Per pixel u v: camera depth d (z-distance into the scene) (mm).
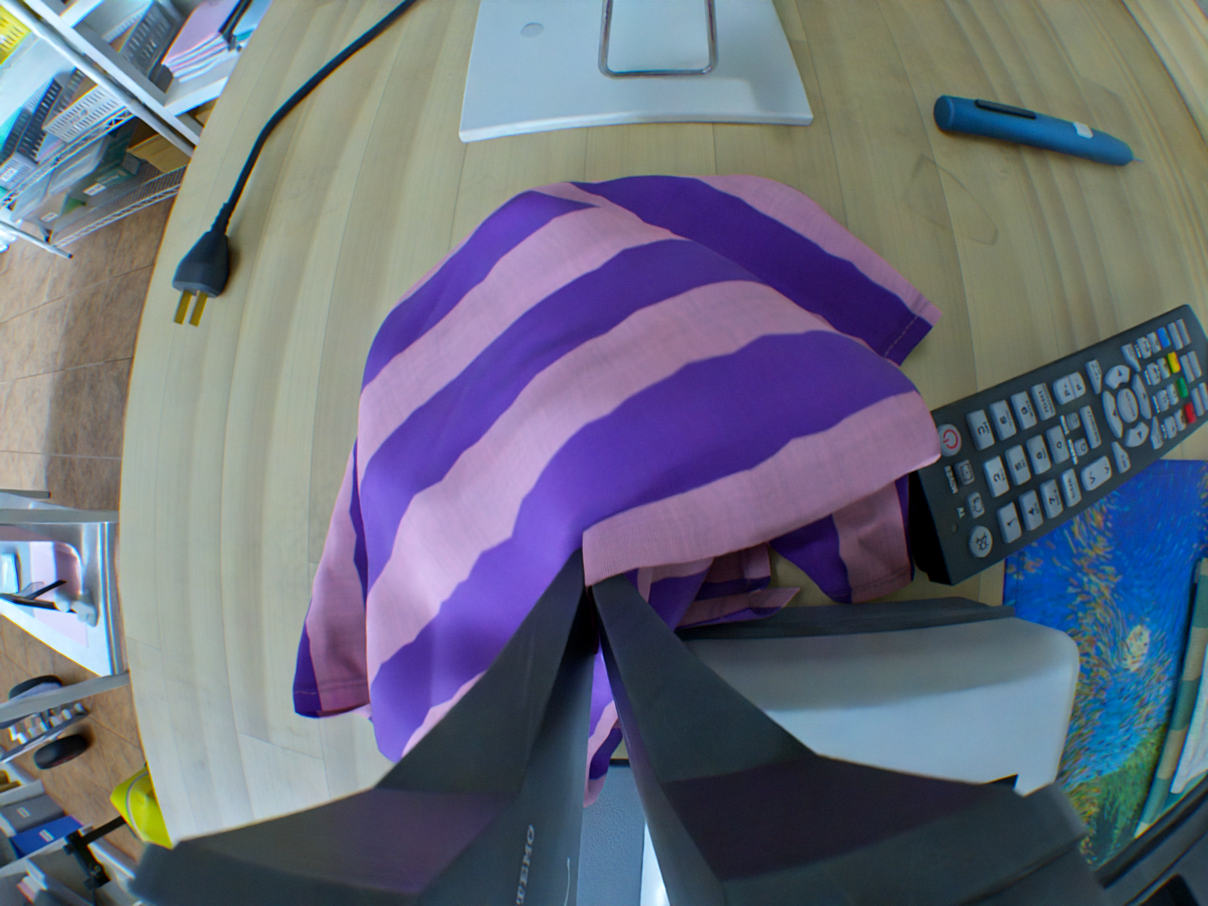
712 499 84
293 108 191
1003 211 168
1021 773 81
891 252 168
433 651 113
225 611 167
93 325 1154
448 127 182
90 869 632
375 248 178
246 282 181
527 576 100
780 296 111
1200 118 161
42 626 790
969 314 164
